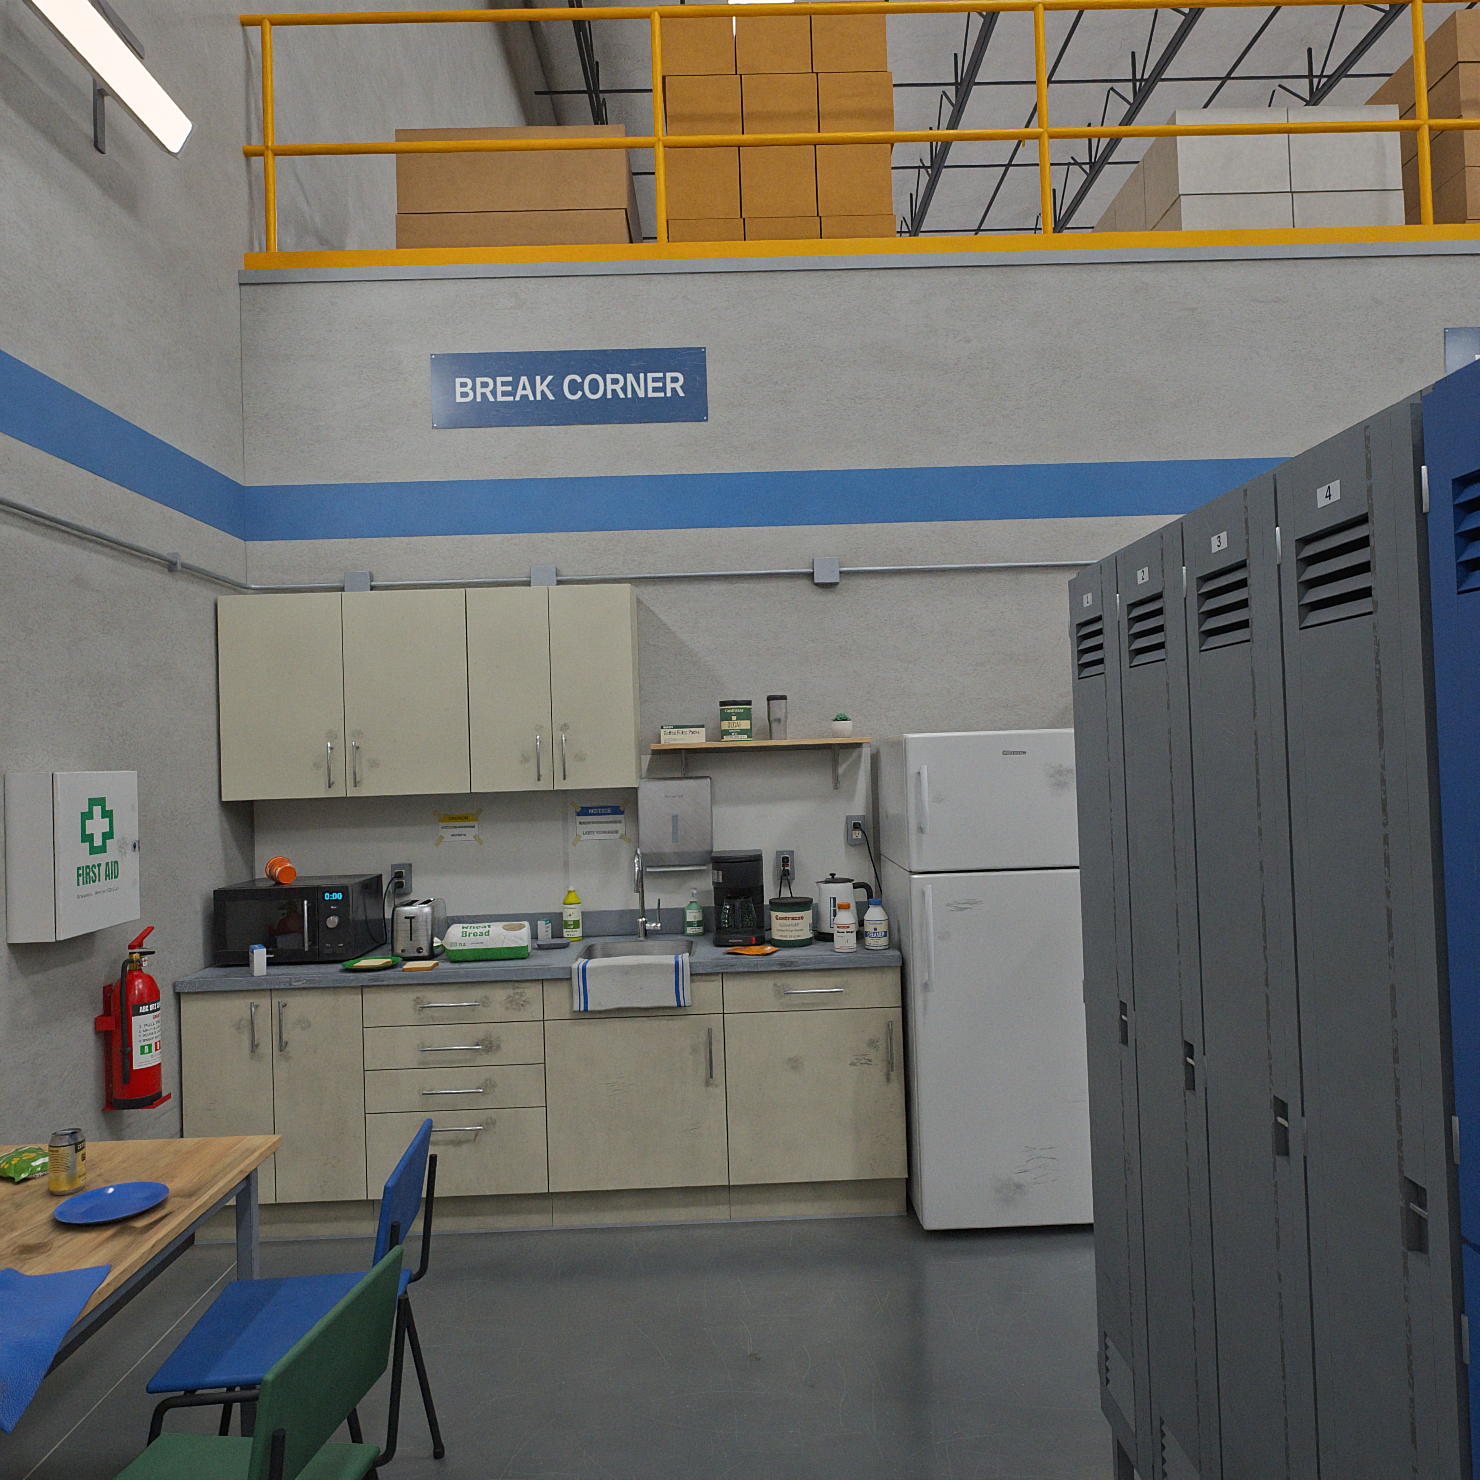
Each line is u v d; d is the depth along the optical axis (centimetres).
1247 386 442.4
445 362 436.2
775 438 438.3
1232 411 442.1
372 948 418.7
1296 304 443.6
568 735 405.4
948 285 441.1
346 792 404.3
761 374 438.8
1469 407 109.9
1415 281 444.8
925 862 358.0
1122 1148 216.8
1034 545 439.3
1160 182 509.8
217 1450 185.9
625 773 405.5
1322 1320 143.6
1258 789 156.3
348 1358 169.2
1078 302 441.9
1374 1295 131.6
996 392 440.4
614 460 436.9
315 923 387.3
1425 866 119.2
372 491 434.7
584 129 485.0
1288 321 443.4
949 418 439.8
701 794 421.0
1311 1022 143.9
